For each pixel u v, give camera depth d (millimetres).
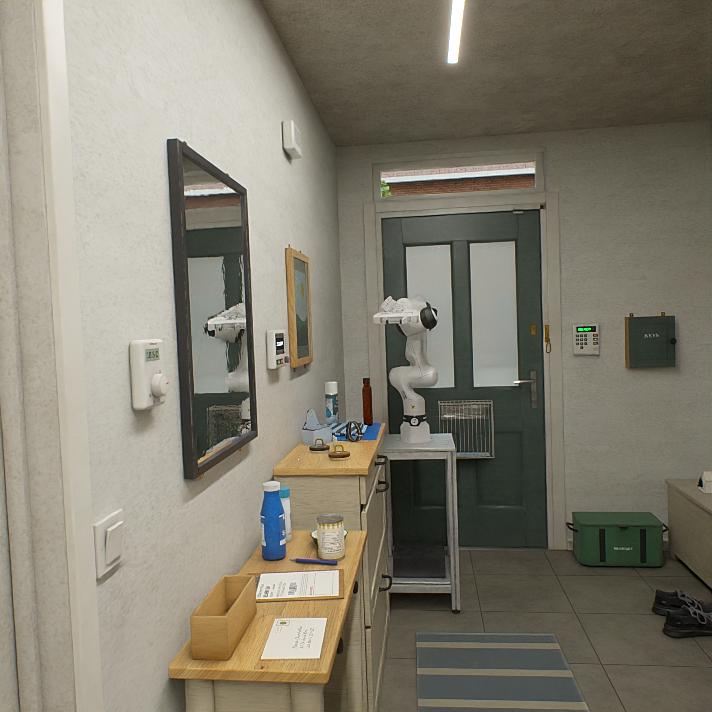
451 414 3922
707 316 3649
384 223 3854
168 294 1274
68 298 886
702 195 3618
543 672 2490
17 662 883
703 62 2760
